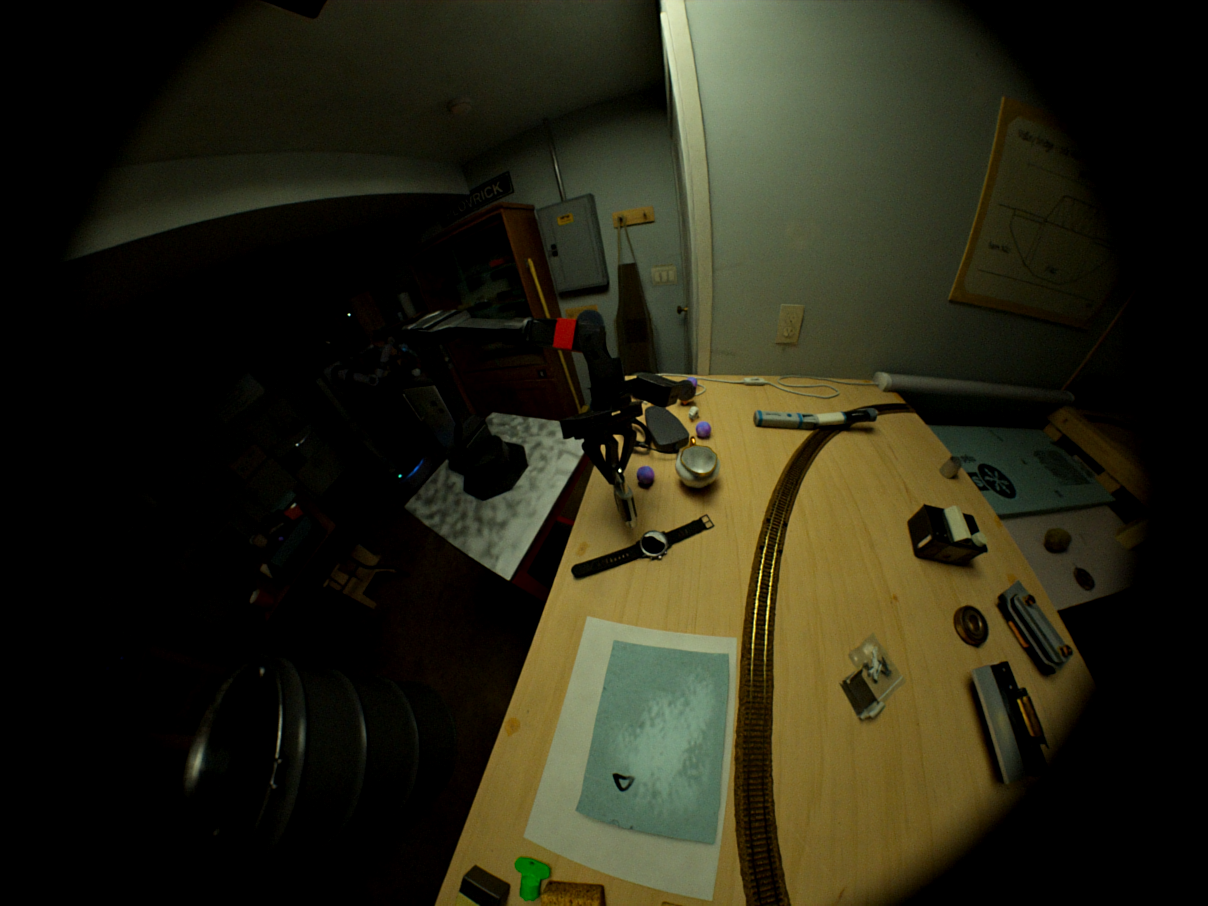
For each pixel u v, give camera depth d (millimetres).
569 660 262
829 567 267
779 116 259
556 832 95
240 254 425
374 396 3002
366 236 1505
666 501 437
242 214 293
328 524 918
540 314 1476
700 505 414
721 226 460
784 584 274
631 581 339
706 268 531
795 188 347
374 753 332
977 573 143
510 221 1092
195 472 999
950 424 492
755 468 443
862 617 198
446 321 362
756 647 223
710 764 129
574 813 112
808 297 491
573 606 323
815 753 109
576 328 317
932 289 325
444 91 466
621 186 1095
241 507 1143
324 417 2552
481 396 2023
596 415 294
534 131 942
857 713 121
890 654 148
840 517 315
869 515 296
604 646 269
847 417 423
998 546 142
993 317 257
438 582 1334
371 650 953
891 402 463
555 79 571
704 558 341
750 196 394
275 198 362
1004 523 216
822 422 453
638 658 238
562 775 147
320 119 304
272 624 967
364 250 1651
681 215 1063
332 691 393
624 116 825
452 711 740
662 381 277
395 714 512
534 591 506
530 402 1911
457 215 1360
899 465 335
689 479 406
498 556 467
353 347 2275
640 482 482
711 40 192
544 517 528
